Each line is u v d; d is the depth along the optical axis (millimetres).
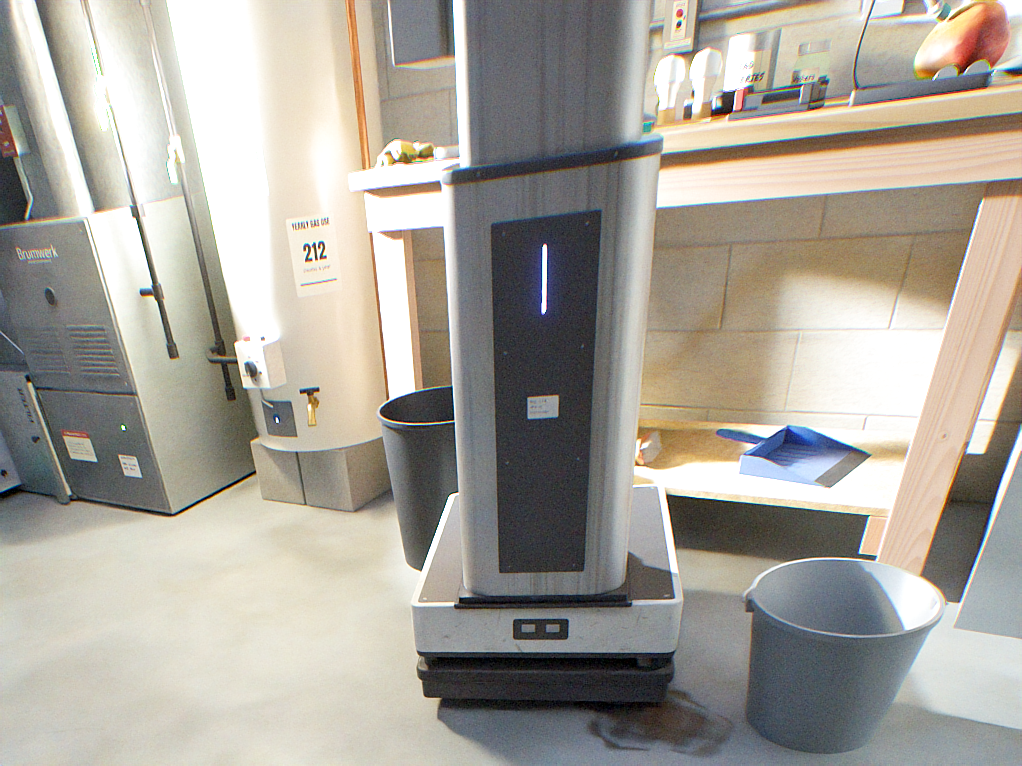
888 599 1398
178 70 2316
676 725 1519
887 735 1423
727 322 2162
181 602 2219
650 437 2092
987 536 1540
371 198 1919
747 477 1946
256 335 2330
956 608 1708
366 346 2335
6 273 2514
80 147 2324
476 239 1107
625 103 1007
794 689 1346
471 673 1562
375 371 2390
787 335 2101
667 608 1392
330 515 2584
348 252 2178
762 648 1368
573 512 1316
